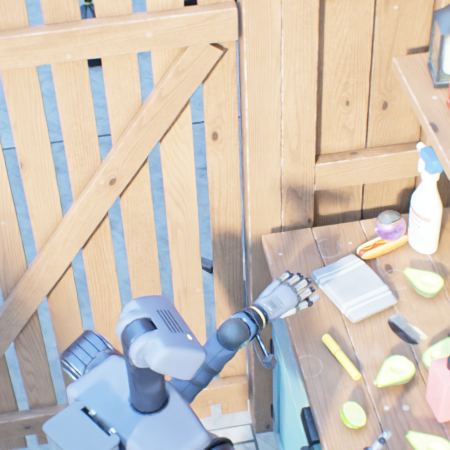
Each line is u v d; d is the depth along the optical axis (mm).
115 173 2750
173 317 2009
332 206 2999
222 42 2589
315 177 2865
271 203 2890
